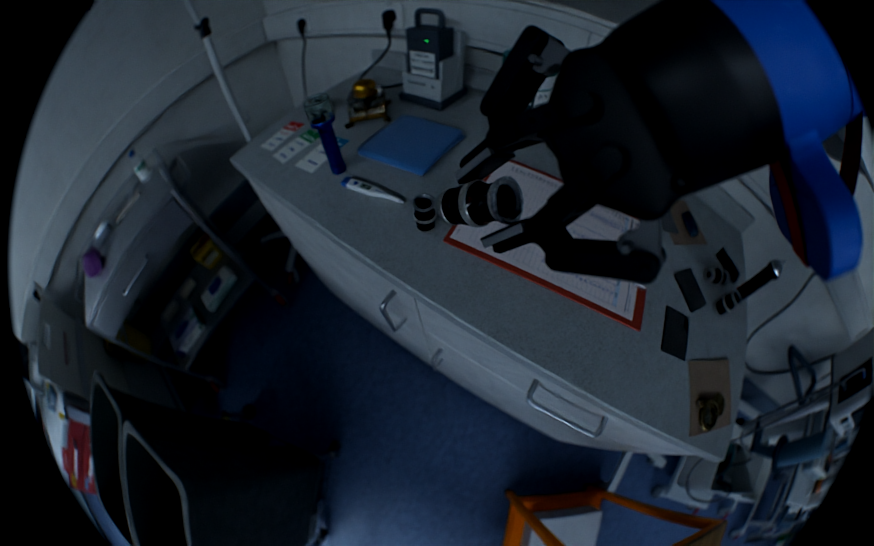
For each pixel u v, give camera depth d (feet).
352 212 1.390
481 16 1.444
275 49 2.981
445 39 1.506
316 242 1.898
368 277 1.675
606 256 0.367
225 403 3.221
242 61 2.635
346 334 3.996
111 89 0.888
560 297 1.164
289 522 1.603
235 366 3.574
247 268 3.194
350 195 1.452
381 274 1.279
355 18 1.884
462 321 1.113
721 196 1.401
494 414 3.451
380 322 3.031
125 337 1.648
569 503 2.360
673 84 0.166
